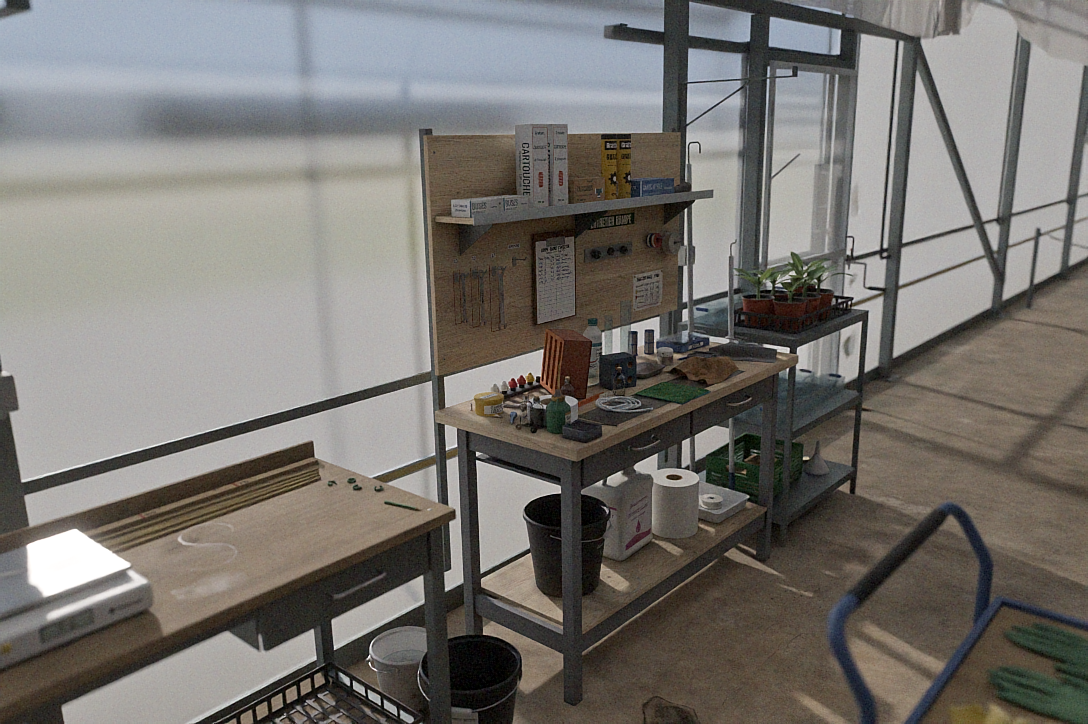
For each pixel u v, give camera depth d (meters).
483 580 3.066
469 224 2.747
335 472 2.422
